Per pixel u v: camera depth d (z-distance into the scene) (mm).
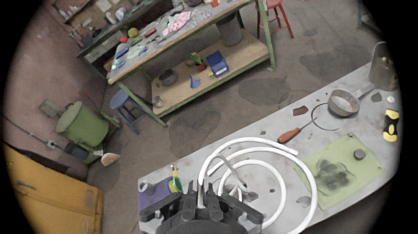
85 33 3062
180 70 2076
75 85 2627
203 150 653
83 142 1904
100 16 2892
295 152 490
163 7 3118
